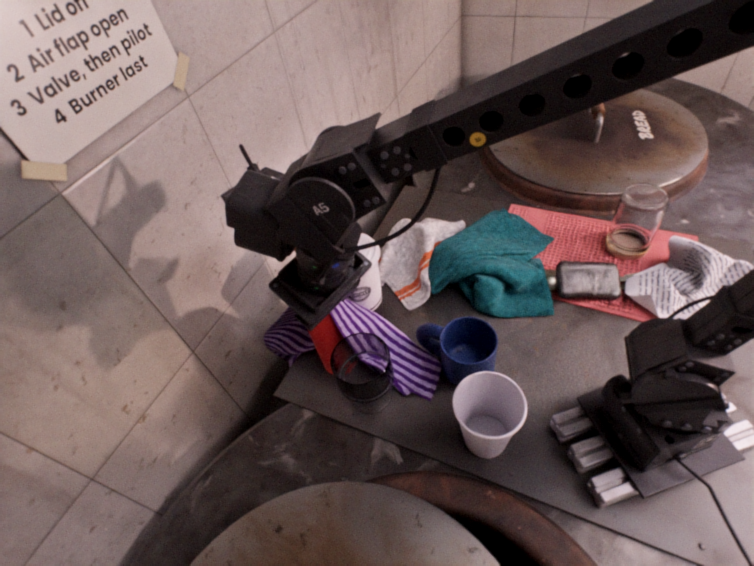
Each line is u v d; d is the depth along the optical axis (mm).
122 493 611
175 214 582
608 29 257
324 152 338
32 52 393
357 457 641
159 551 594
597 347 702
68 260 470
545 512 565
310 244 380
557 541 513
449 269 783
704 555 513
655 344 450
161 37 501
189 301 641
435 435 643
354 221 362
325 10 770
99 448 560
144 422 618
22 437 470
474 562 504
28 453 478
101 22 439
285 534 545
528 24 1346
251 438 681
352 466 634
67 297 478
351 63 886
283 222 365
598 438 582
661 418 481
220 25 576
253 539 547
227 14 582
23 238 426
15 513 482
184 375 667
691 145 934
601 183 893
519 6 1321
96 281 504
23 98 395
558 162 947
